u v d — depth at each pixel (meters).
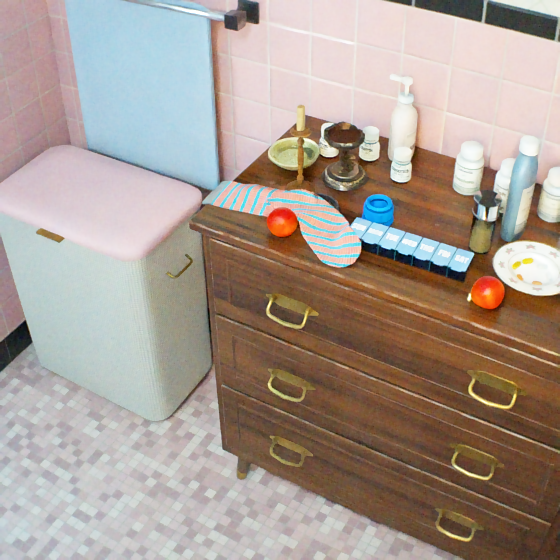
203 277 2.198
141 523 2.063
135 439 2.271
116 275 1.936
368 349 1.553
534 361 1.358
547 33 1.483
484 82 1.620
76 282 2.048
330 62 1.782
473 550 1.767
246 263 1.587
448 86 1.668
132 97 2.065
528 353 1.359
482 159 1.599
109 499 2.118
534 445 1.475
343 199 1.627
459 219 1.577
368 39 1.699
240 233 1.546
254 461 2.028
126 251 1.873
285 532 2.045
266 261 1.555
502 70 1.583
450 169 1.709
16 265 2.158
